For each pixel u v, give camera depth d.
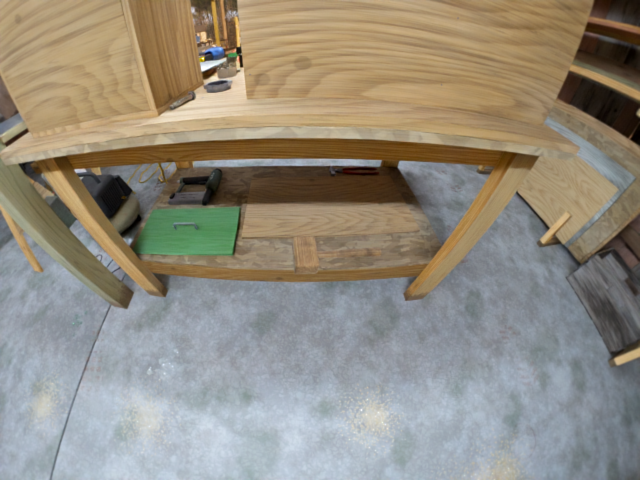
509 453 0.321
